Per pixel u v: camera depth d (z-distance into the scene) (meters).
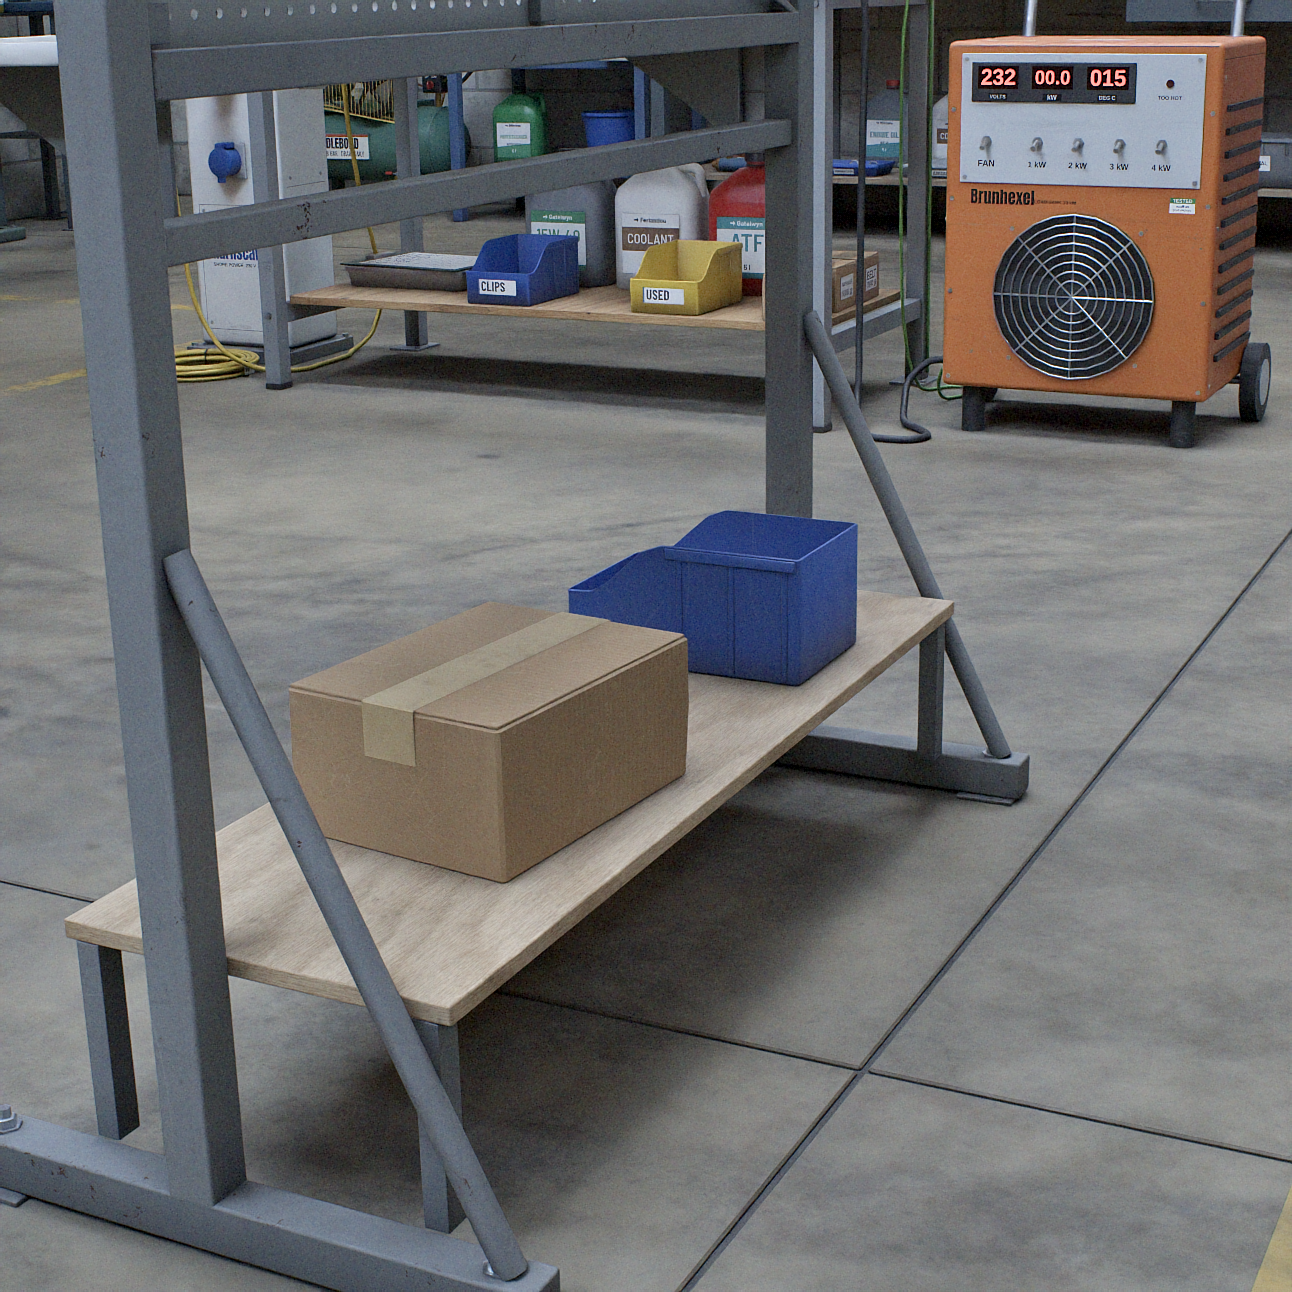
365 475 3.784
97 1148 1.521
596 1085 1.685
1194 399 3.804
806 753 2.332
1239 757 2.352
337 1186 1.549
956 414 4.198
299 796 1.333
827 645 1.996
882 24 7.406
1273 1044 1.723
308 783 1.616
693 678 1.975
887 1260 1.446
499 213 7.980
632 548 3.264
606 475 3.744
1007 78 3.785
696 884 2.055
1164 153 3.701
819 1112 1.638
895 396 4.387
